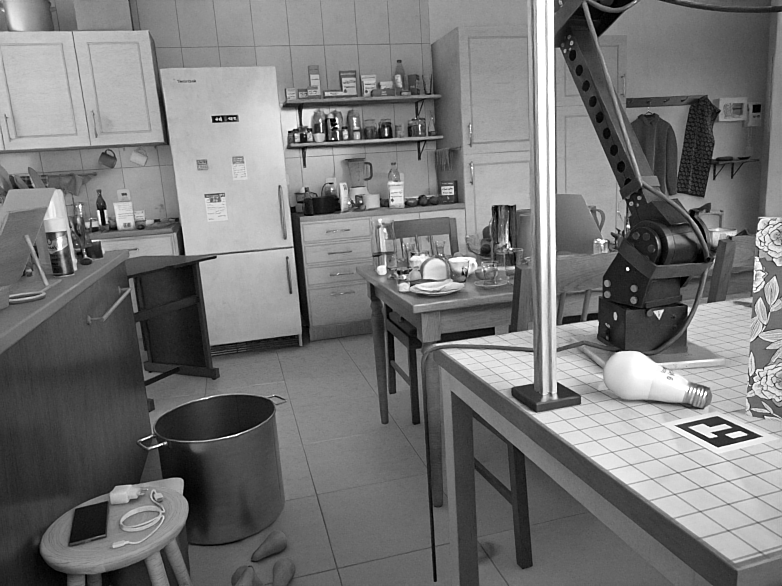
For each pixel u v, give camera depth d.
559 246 2.681
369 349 4.033
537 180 0.655
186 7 4.183
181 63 4.239
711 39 5.276
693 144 5.315
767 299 0.606
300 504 2.185
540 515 2.018
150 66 3.897
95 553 1.214
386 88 4.548
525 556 1.752
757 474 0.524
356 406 3.065
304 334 4.526
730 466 0.540
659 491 0.508
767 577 0.419
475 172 4.323
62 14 4.003
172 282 3.605
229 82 3.717
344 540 1.953
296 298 4.071
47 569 1.332
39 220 1.818
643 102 5.199
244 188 3.854
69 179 4.160
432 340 1.965
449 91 4.392
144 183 4.320
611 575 1.707
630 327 0.807
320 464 2.477
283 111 4.473
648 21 5.092
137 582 1.601
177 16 4.180
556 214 2.516
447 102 4.456
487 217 4.410
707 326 0.971
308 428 2.838
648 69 5.174
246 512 1.968
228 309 3.968
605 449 0.587
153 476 2.470
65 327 1.676
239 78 3.727
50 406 1.477
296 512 2.135
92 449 1.801
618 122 0.788
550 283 0.679
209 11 4.224
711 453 0.566
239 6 4.267
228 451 1.907
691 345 0.847
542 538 1.895
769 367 0.616
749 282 2.278
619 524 0.550
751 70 5.437
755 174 5.655
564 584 1.684
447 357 0.911
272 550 1.882
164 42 4.188
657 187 0.809
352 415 2.955
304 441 2.702
